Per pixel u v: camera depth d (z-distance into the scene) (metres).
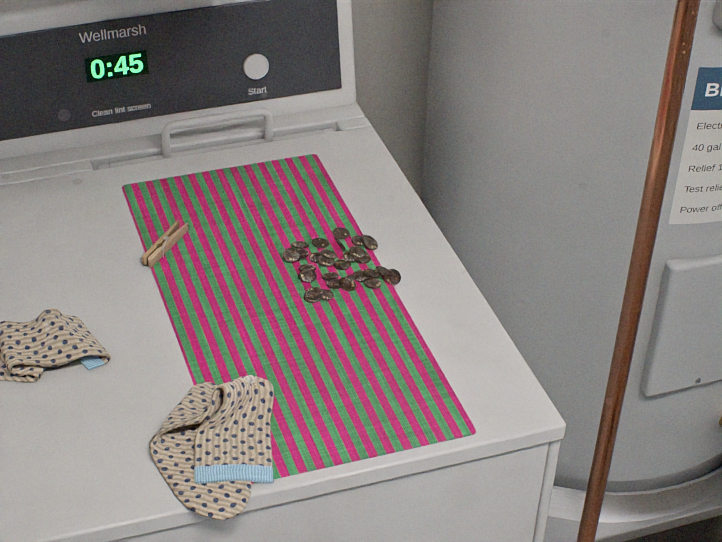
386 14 1.903
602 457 1.643
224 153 1.602
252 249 1.459
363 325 1.369
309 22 1.634
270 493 1.196
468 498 1.294
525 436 1.261
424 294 1.412
